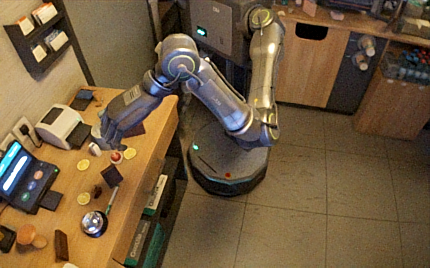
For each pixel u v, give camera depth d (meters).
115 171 0.923
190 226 1.769
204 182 1.843
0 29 0.803
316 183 1.944
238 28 0.968
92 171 1.007
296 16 1.780
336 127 2.305
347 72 1.990
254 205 1.856
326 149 2.149
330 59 1.946
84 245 0.806
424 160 2.002
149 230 1.359
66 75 1.251
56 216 0.875
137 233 1.314
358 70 1.947
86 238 0.823
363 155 2.086
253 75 0.803
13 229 0.827
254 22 0.885
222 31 1.047
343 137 2.225
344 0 1.704
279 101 2.480
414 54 1.654
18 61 0.928
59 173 1.002
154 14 2.141
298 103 2.371
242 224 1.765
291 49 1.972
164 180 1.527
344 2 1.713
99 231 0.819
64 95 1.262
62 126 1.031
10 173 0.867
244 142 0.706
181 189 1.845
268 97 0.731
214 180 1.732
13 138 0.948
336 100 2.234
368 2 1.711
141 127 1.092
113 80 1.718
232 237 1.706
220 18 1.009
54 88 1.179
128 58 1.864
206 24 1.096
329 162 2.062
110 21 1.543
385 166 1.997
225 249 1.653
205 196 1.920
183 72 0.465
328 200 1.842
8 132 0.932
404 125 2.041
